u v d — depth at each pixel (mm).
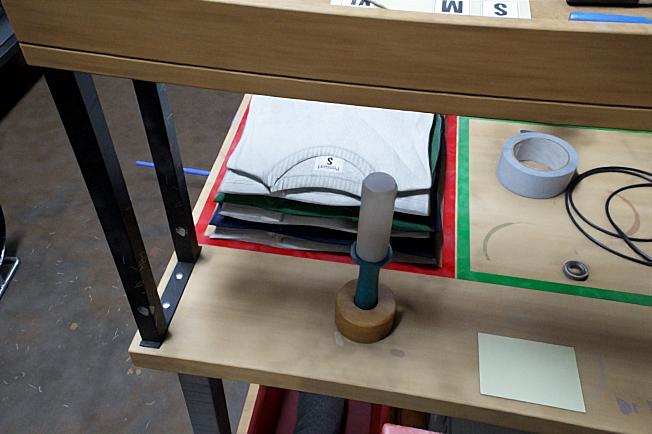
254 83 432
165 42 421
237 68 425
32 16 426
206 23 405
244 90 437
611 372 723
